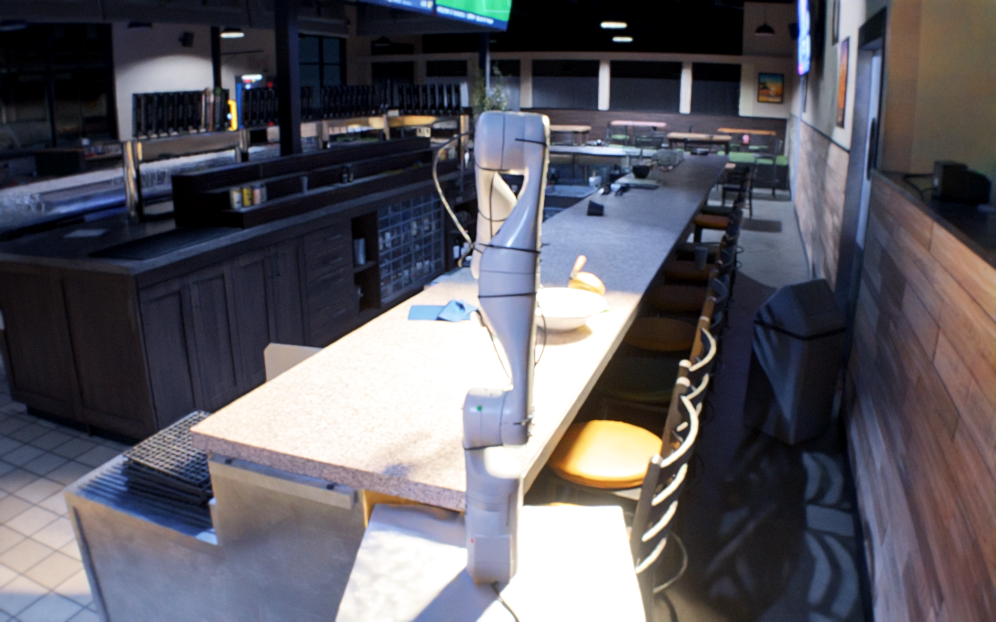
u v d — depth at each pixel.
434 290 2.645
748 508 3.169
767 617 2.460
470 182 7.032
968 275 1.778
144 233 3.936
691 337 3.405
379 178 5.367
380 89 7.093
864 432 3.083
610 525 1.338
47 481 3.260
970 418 1.626
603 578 1.186
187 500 1.791
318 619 1.582
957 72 3.142
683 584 2.669
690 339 3.389
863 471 2.965
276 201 4.328
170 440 1.933
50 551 2.725
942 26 3.107
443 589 1.159
